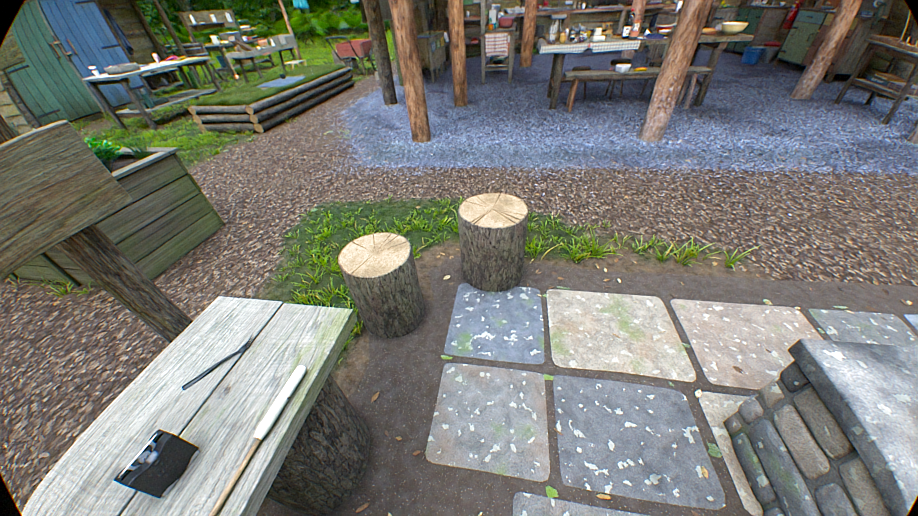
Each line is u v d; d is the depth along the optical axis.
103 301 1.774
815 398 0.770
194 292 1.792
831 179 2.378
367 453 1.074
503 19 5.307
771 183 2.376
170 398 0.628
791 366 0.847
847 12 3.353
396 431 1.143
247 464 0.528
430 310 1.582
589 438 1.090
